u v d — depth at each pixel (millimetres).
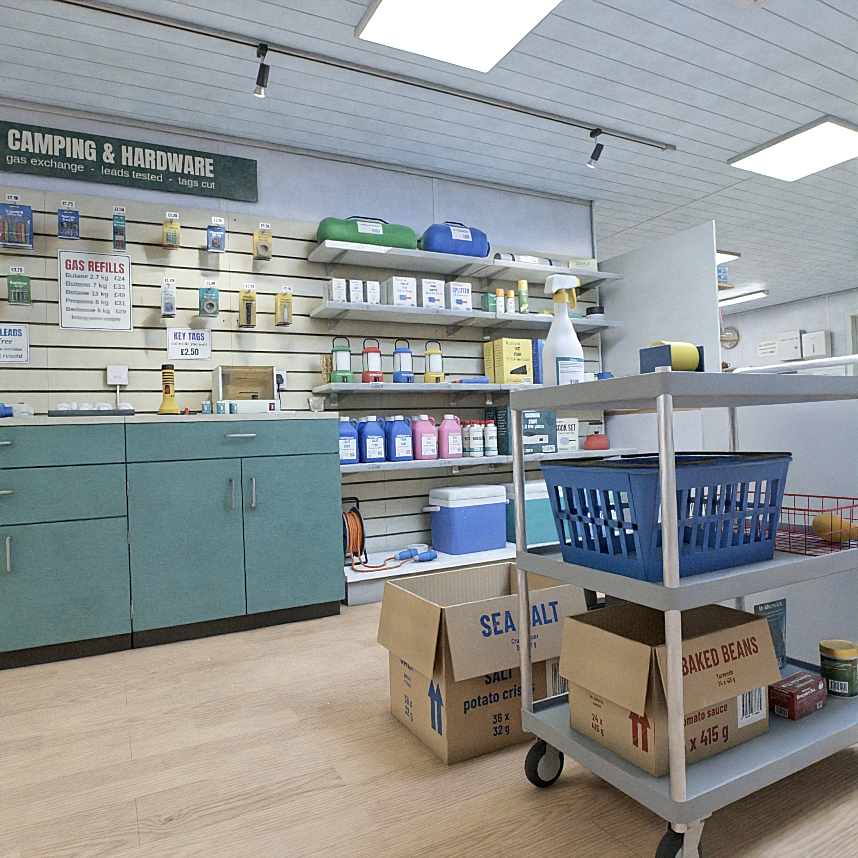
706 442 1975
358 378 3444
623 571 1172
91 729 1726
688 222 4789
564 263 4137
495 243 3910
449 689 1485
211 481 2504
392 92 2828
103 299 2869
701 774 1124
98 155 2873
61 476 2262
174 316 2920
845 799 1269
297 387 3285
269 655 2294
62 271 2794
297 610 2715
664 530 1019
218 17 2268
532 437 3565
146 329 2955
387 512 3503
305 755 1551
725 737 1205
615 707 1209
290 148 3308
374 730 1673
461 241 3461
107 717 1801
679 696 1010
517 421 1385
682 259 3662
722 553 1212
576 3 2267
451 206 3770
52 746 1630
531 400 1321
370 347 3241
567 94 2896
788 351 7976
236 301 3152
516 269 3661
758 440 1815
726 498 1408
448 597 1867
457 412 3728
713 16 2359
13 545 2186
